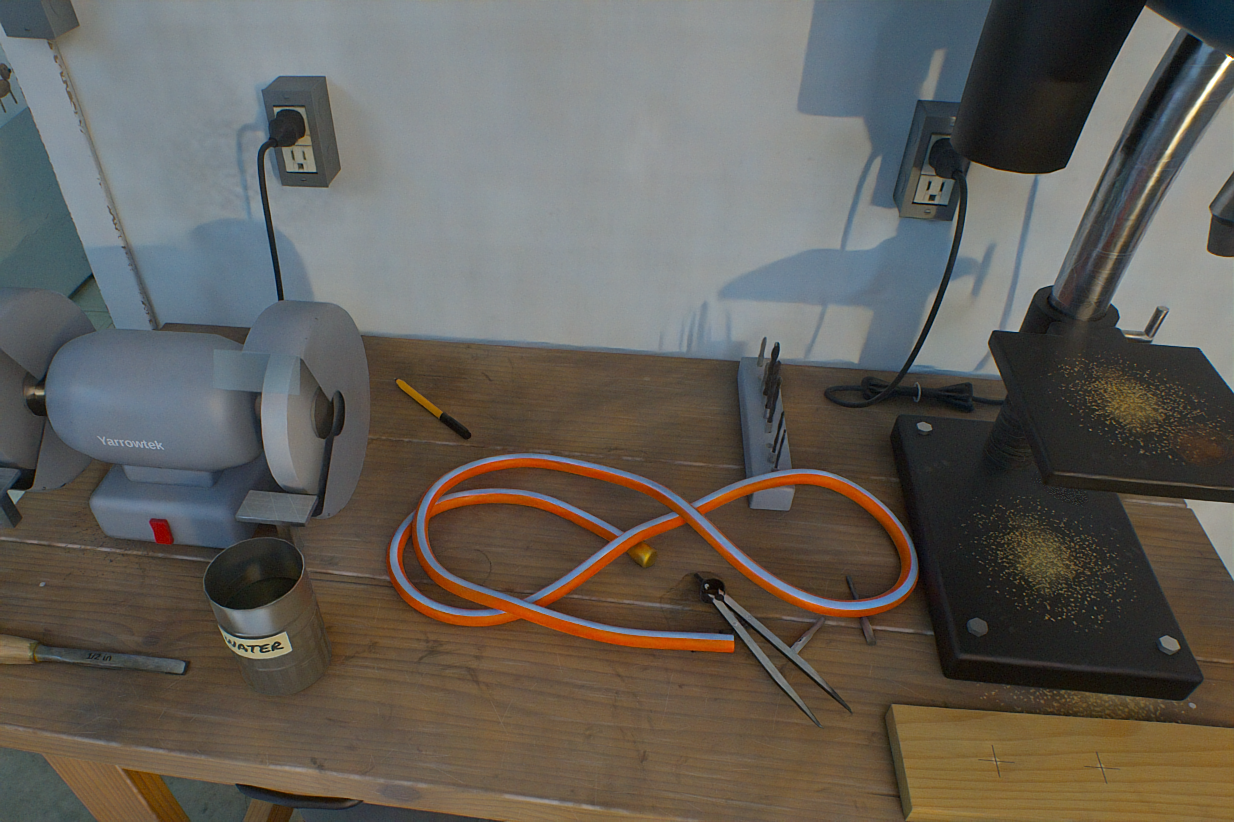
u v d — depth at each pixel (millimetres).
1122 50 753
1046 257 895
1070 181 835
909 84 797
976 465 827
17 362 734
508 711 679
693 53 808
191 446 724
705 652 717
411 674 706
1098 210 646
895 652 714
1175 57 575
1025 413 614
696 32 795
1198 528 811
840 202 890
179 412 708
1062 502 789
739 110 840
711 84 826
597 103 855
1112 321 698
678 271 973
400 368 1019
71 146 952
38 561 804
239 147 941
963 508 785
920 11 752
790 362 1036
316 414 736
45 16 820
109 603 766
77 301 2813
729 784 632
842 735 660
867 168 860
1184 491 560
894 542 794
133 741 665
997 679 682
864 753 649
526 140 892
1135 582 718
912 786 608
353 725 673
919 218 842
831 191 883
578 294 1012
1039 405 617
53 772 1587
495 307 1041
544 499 832
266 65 872
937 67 782
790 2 764
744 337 1021
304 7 826
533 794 629
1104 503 787
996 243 893
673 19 789
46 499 866
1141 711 668
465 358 1032
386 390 988
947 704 678
